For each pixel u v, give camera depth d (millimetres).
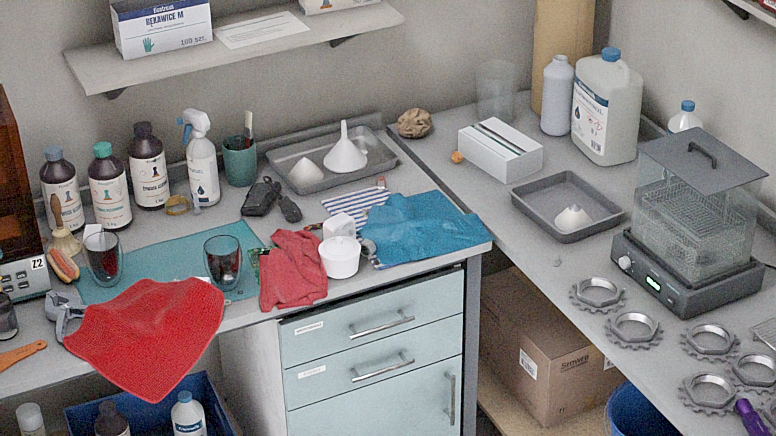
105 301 2795
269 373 3042
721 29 2994
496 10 3432
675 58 3198
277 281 2812
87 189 3106
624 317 2700
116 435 3178
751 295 2772
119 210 2993
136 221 3066
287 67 3228
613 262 2888
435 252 2924
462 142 3273
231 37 2964
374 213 3027
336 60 3284
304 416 3015
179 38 2910
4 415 3390
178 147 3205
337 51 3271
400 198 3079
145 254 2945
